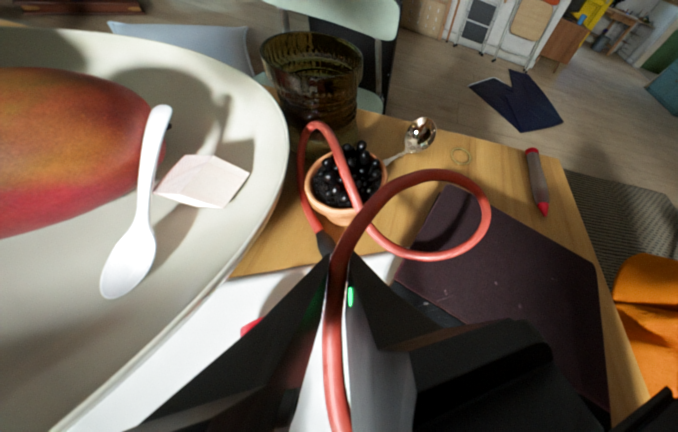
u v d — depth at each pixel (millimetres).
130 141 153
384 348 51
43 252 144
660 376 453
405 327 59
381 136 313
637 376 214
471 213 244
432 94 1684
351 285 80
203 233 169
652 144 2344
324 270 83
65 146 130
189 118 216
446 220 229
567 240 294
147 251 152
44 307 130
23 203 124
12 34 174
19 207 124
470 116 1649
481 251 219
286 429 58
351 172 189
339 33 883
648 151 2201
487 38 2384
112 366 110
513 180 337
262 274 178
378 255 213
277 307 63
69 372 113
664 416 56
